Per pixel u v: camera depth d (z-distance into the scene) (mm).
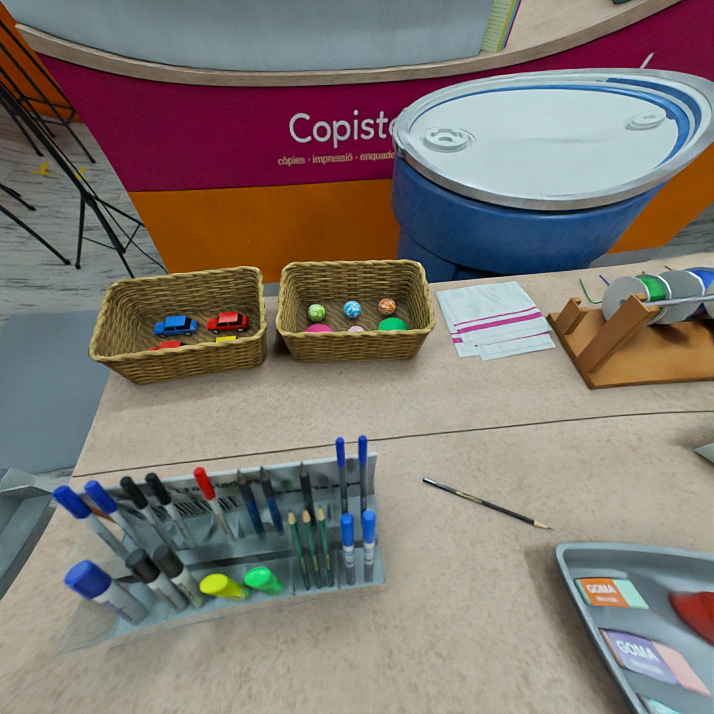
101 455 563
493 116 981
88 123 1317
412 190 863
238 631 436
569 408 608
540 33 1338
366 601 451
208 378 646
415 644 428
